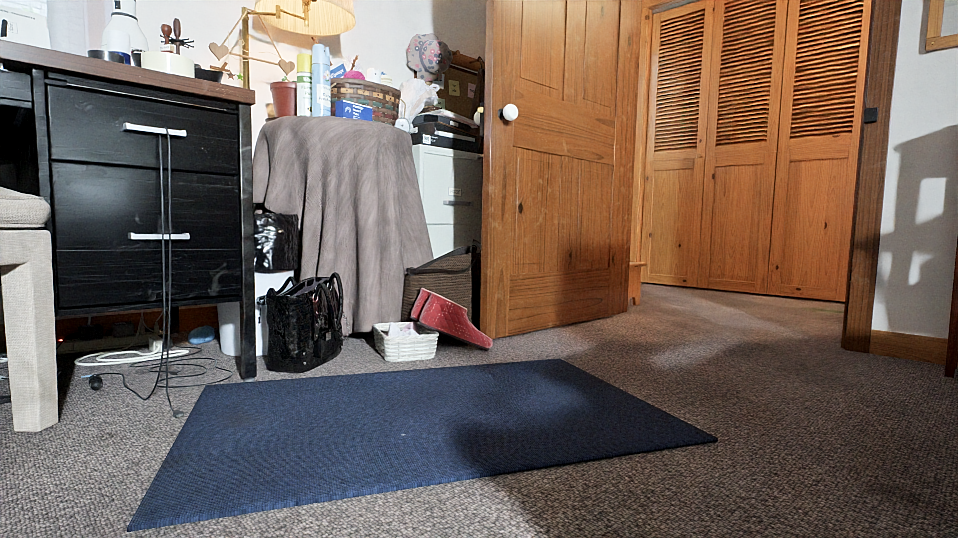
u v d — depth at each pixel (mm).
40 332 964
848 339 1800
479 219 2290
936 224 1631
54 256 1016
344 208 1733
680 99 3658
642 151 3839
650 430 1024
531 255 1938
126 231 1093
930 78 1624
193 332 1686
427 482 798
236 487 772
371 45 2367
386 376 1354
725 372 1489
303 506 737
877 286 1746
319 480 797
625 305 2549
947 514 750
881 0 1689
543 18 1876
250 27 1989
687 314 2525
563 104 1996
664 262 3803
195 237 1188
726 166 3462
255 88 2021
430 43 2435
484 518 716
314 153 1665
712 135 3510
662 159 3773
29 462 854
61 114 1003
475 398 1204
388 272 1779
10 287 939
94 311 1067
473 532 682
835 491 811
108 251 1074
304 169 1700
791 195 3191
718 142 3487
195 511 704
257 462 860
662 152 3771
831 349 1816
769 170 3269
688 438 987
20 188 1390
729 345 1847
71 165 1020
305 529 682
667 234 3776
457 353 1651
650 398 1244
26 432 974
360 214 1698
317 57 1705
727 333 2067
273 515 713
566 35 1975
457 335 1615
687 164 3643
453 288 1851
